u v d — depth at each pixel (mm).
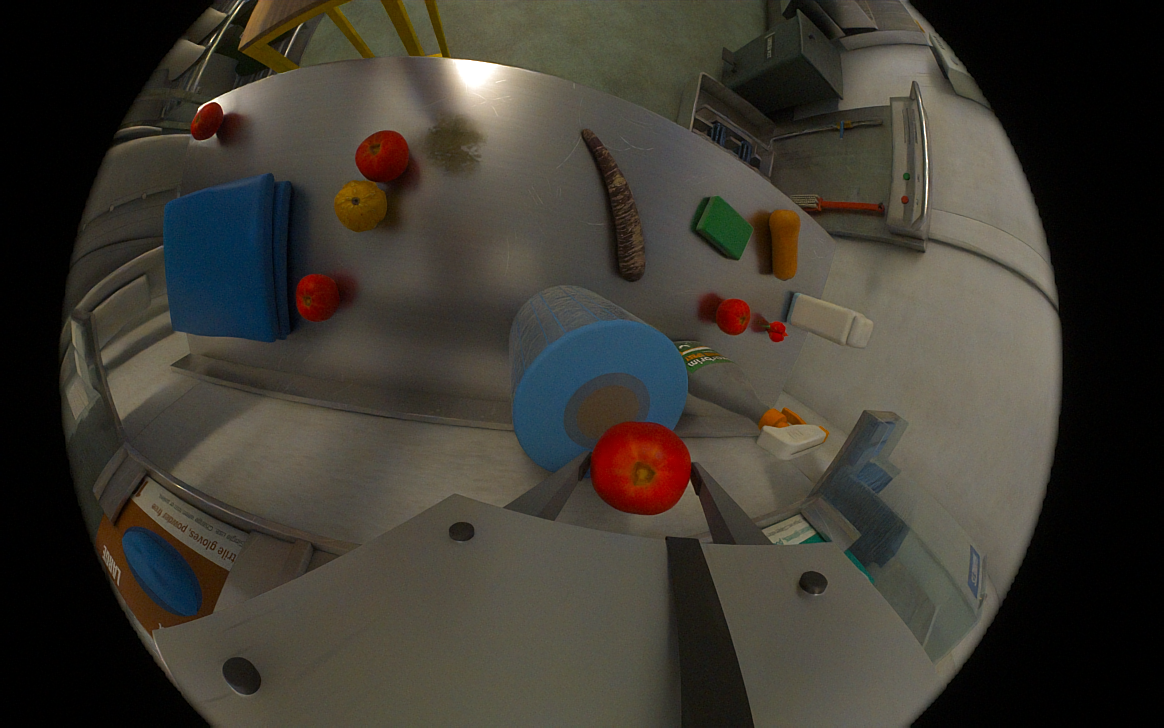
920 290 418
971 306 235
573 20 676
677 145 312
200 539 62
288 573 78
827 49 354
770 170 894
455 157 276
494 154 284
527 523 63
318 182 242
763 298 450
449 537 53
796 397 900
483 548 51
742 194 357
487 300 363
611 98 271
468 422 369
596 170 314
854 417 648
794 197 805
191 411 186
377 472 258
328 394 325
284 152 205
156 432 120
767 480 388
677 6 640
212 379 245
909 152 285
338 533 179
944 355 342
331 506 199
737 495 346
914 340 450
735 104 853
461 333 375
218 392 243
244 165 186
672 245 377
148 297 180
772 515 193
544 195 318
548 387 214
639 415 244
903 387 482
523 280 361
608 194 331
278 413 271
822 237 418
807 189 781
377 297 328
